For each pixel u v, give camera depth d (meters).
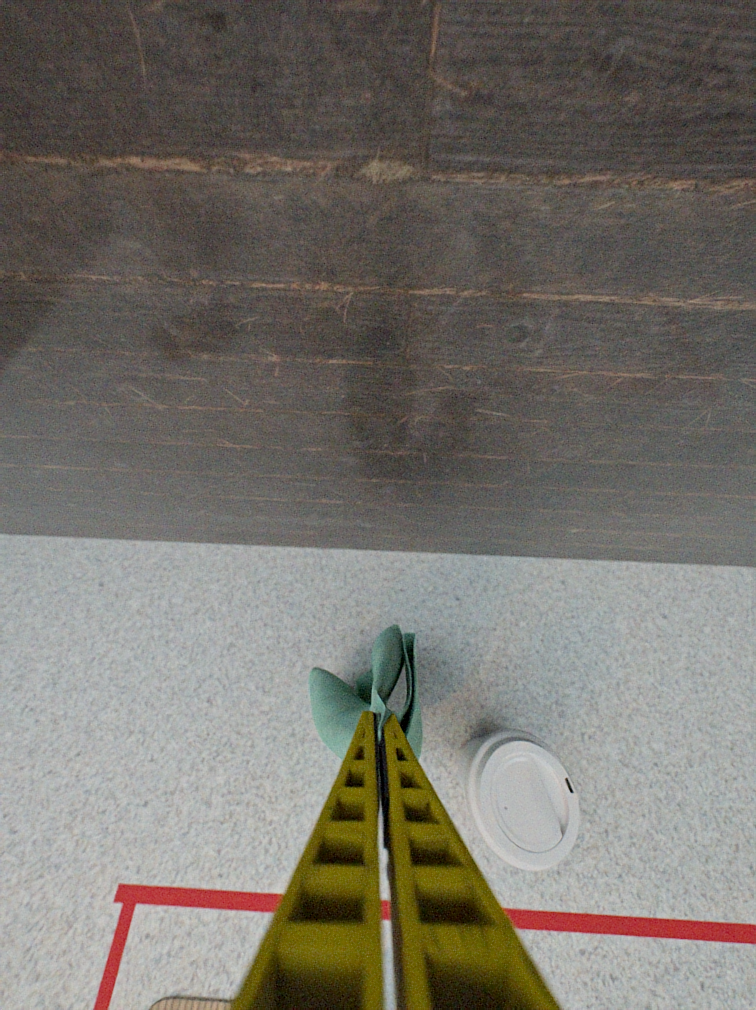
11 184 0.146
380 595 0.476
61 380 0.241
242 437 0.289
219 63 0.115
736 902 0.337
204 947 0.318
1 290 0.187
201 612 0.462
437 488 0.347
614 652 0.445
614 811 0.369
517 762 0.286
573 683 0.427
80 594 0.471
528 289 0.175
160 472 0.342
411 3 0.104
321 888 0.065
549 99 0.119
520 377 0.223
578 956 0.319
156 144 0.133
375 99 0.121
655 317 0.185
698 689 0.426
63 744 0.390
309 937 0.056
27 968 0.311
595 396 0.234
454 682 0.426
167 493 0.379
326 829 0.076
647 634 0.456
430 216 0.150
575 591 0.483
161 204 0.150
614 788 0.378
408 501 0.373
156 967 0.312
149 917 0.327
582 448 0.283
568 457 0.294
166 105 0.124
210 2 0.105
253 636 0.448
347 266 0.169
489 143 0.129
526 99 0.120
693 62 0.111
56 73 0.119
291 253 0.165
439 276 0.171
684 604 0.476
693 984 0.312
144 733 0.396
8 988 0.305
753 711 0.416
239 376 0.232
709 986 0.311
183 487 0.366
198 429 0.282
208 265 0.171
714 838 0.360
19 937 0.320
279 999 0.055
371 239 0.159
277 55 0.113
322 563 0.497
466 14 0.105
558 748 0.395
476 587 0.483
